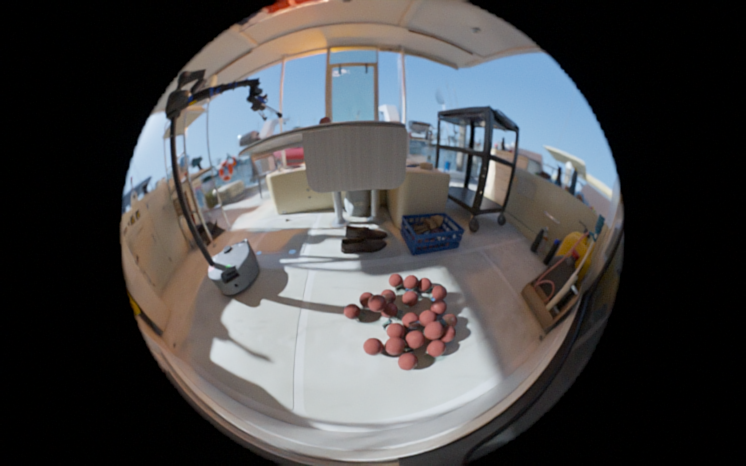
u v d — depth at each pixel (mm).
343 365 380
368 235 1009
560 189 489
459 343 416
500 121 644
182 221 699
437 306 506
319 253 910
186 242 765
